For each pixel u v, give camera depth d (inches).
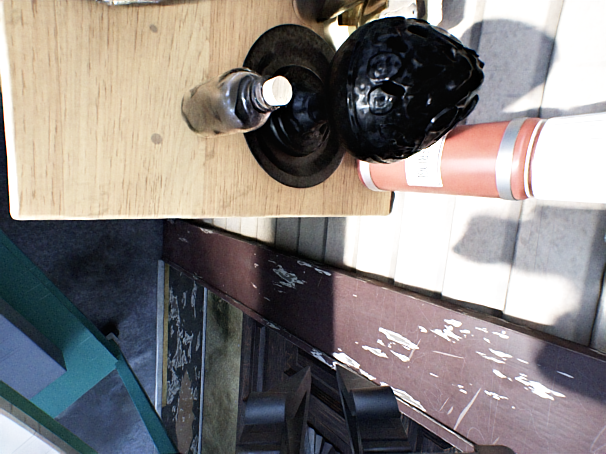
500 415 13.38
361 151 9.02
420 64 7.34
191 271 36.44
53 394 30.26
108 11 7.98
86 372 31.78
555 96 12.62
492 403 13.58
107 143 8.36
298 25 11.24
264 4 10.80
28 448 8.62
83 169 8.10
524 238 13.46
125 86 8.44
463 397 14.44
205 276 33.77
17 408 8.75
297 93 11.33
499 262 14.39
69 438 10.18
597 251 12.07
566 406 11.83
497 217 14.34
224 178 10.79
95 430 41.47
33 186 7.52
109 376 41.50
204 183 10.34
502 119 14.04
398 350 16.82
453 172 11.91
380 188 15.26
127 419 43.97
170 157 9.49
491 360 13.53
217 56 9.98
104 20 7.95
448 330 14.82
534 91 13.29
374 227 19.16
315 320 21.47
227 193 10.95
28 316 28.08
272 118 11.16
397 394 16.95
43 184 7.63
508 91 13.85
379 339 17.69
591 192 9.54
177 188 9.77
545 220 12.98
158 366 45.45
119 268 40.31
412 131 8.02
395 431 5.26
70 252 36.60
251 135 10.70
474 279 15.09
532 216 13.24
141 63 8.61
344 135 8.82
